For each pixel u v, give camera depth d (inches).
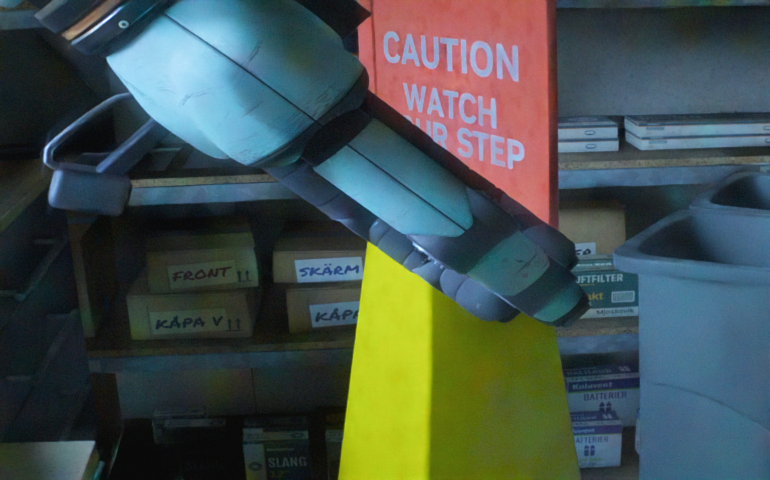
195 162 83.14
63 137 16.93
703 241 62.22
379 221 19.55
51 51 92.62
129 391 102.49
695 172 79.61
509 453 36.77
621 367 98.39
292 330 84.15
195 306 82.94
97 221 88.32
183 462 87.54
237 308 82.98
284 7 16.47
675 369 55.42
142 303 82.83
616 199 92.11
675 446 57.03
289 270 84.38
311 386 103.19
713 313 53.50
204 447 87.16
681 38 94.91
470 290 18.78
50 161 16.96
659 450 57.57
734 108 97.05
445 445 35.71
